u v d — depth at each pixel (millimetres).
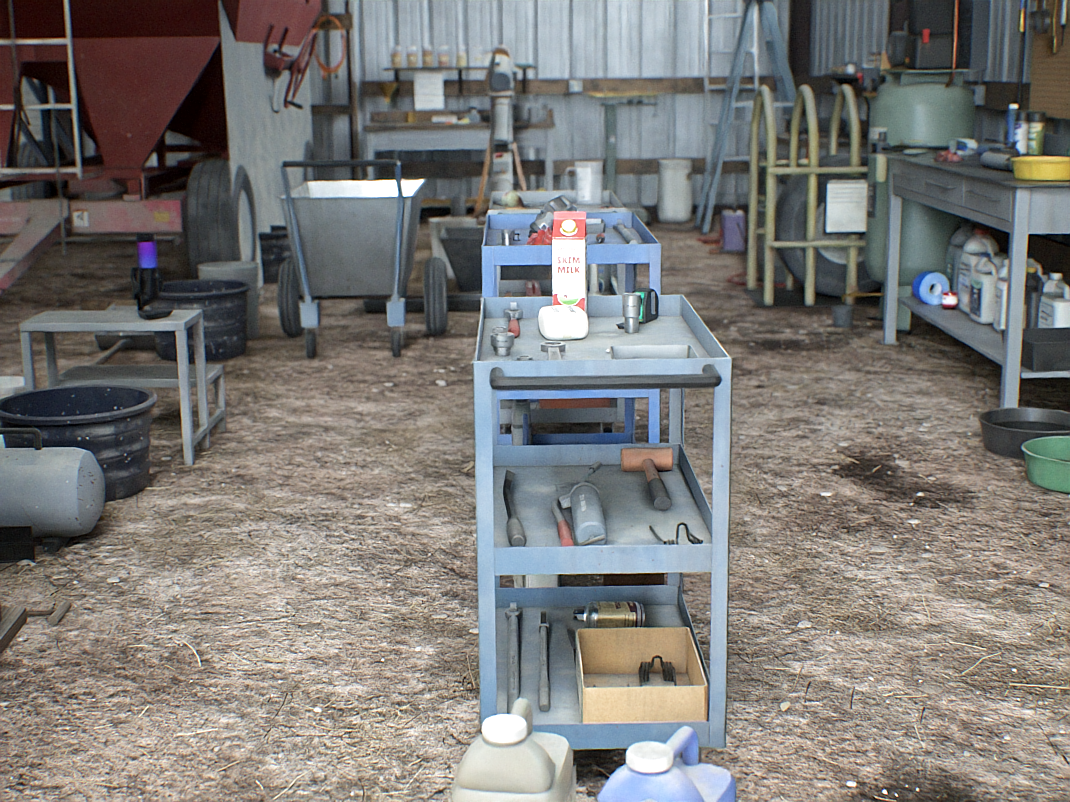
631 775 2189
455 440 5555
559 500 3109
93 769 2974
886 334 7335
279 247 9619
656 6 13343
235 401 6253
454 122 12790
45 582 4067
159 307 7066
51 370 5430
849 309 7773
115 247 11755
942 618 3723
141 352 7365
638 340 3024
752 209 8974
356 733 3120
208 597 3935
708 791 2288
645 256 3905
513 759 2276
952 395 6198
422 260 10733
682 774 2211
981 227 7975
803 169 8299
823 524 4491
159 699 3301
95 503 4339
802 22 13380
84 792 2880
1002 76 8220
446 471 5131
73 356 7284
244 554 4280
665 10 13352
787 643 3575
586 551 2661
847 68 10518
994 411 5449
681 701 2759
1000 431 5199
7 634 3613
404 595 3932
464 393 6351
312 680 3393
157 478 5089
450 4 13319
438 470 5145
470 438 5582
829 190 8316
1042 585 3939
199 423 5460
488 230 4702
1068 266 6734
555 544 2824
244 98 9177
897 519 4531
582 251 3158
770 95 8428
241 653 3555
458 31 13369
